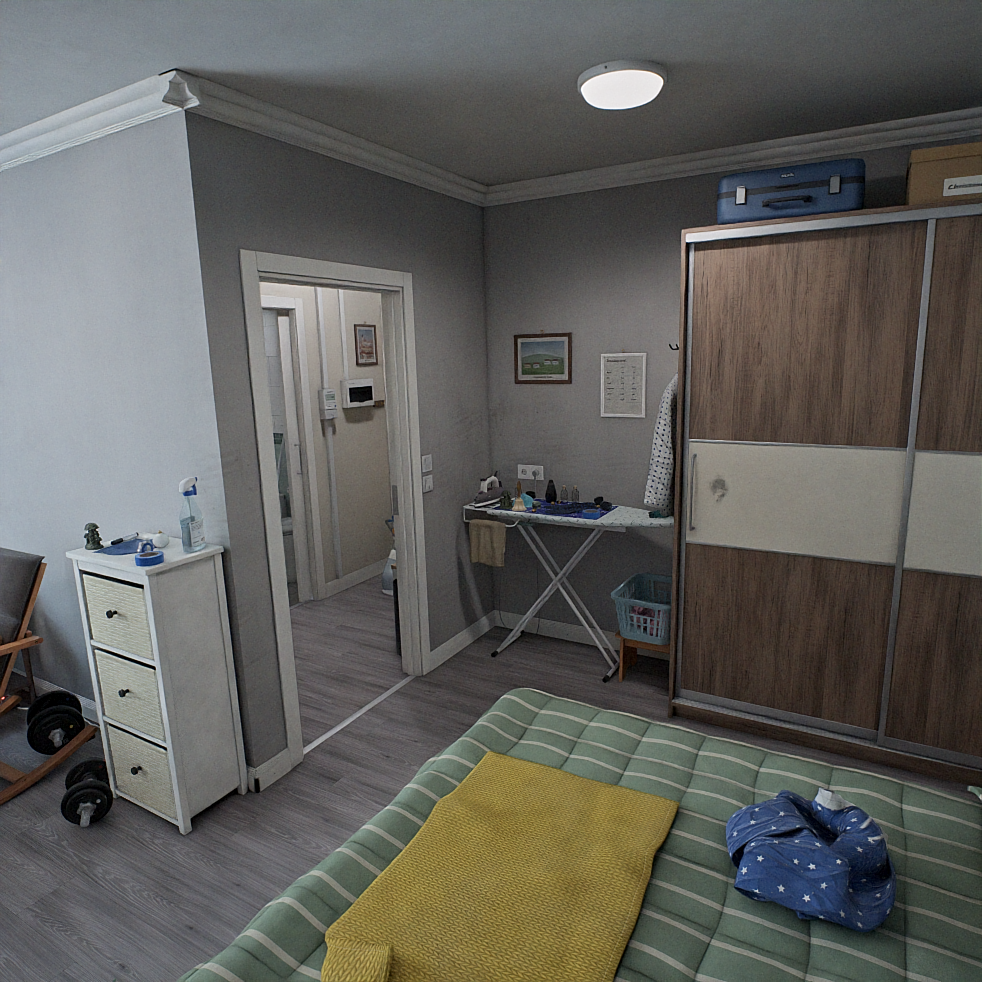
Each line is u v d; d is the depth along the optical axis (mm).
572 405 3819
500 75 2236
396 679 3666
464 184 3566
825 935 1318
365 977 1225
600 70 2170
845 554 2725
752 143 3042
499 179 3585
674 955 1284
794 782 1785
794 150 2998
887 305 2490
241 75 2170
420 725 3202
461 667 3787
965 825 1603
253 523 2619
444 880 1470
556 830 1616
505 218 3807
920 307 2421
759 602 2935
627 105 2345
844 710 2840
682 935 1329
